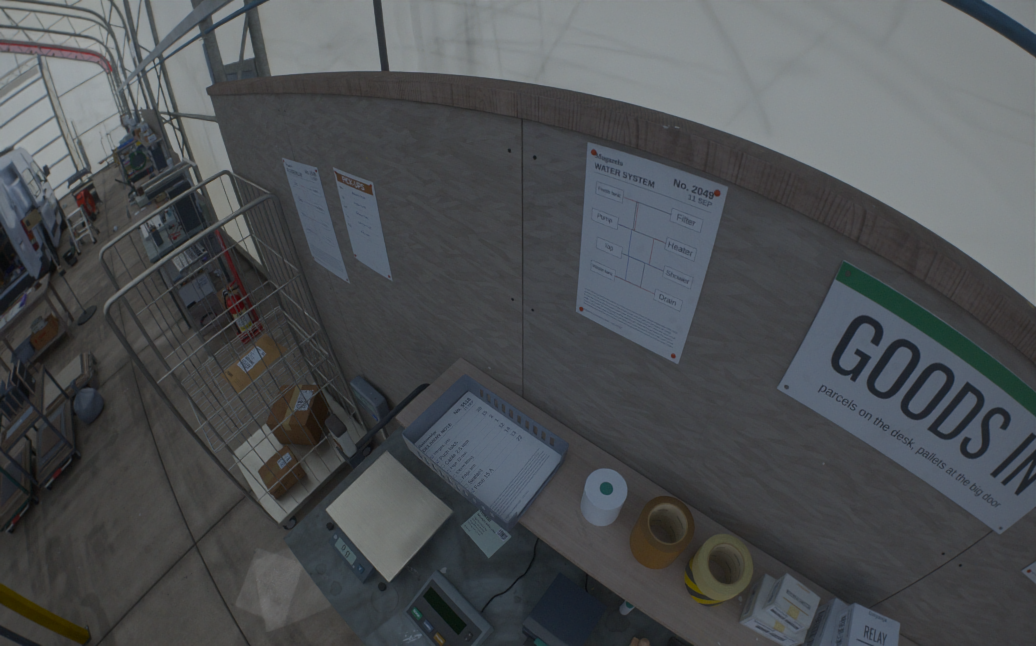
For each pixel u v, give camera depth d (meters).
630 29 0.716
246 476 2.240
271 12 1.408
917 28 0.355
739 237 0.476
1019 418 0.273
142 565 1.898
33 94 6.325
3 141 5.975
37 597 1.504
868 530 0.540
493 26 0.902
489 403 1.017
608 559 0.774
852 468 0.516
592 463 0.922
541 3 0.790
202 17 1.192
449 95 0.630
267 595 1.918
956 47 0.319
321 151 1.030
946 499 0.403
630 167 0.521
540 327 0.850
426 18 1.002
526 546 1.305
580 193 0.603
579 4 0.742
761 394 0.579
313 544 1.285
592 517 0.808
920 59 0.382
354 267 1.300
